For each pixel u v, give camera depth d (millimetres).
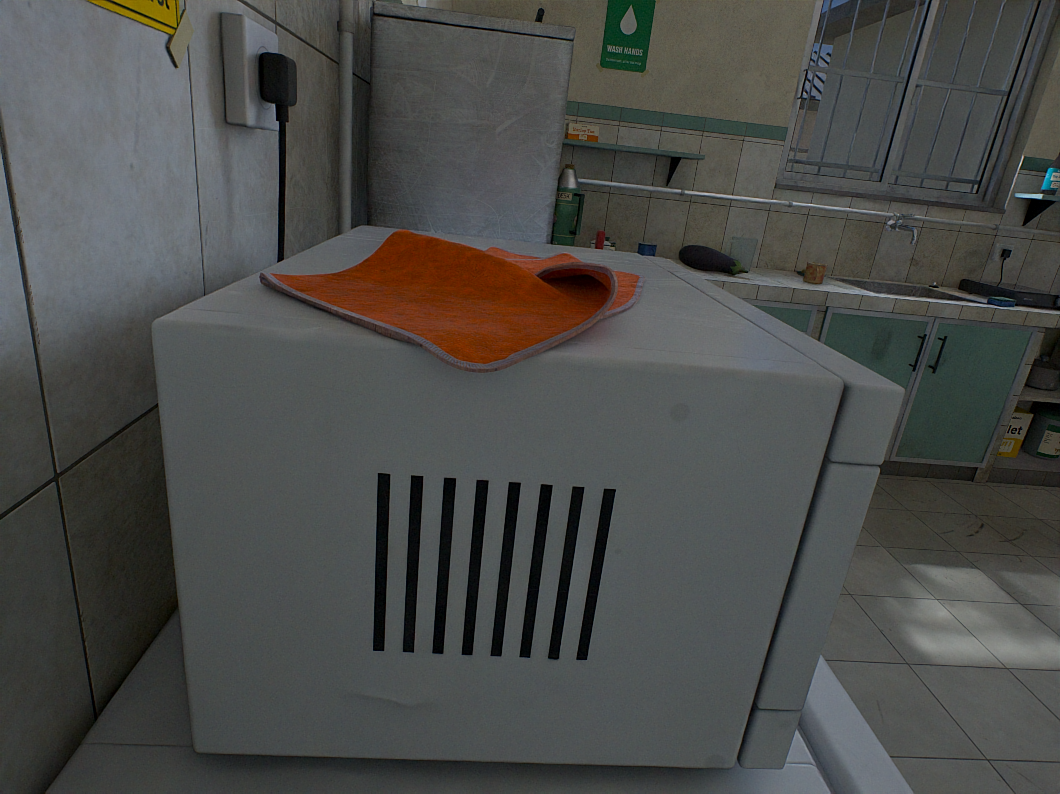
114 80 371
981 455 2928
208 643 332
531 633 341
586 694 358
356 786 365
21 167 303
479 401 294
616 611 340
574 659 349
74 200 344
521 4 2721
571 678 354
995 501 2822
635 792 380
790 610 346
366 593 327
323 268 429
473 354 276
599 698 360
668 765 381
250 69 521
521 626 340
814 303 2613
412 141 992
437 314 322
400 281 384
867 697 1613
